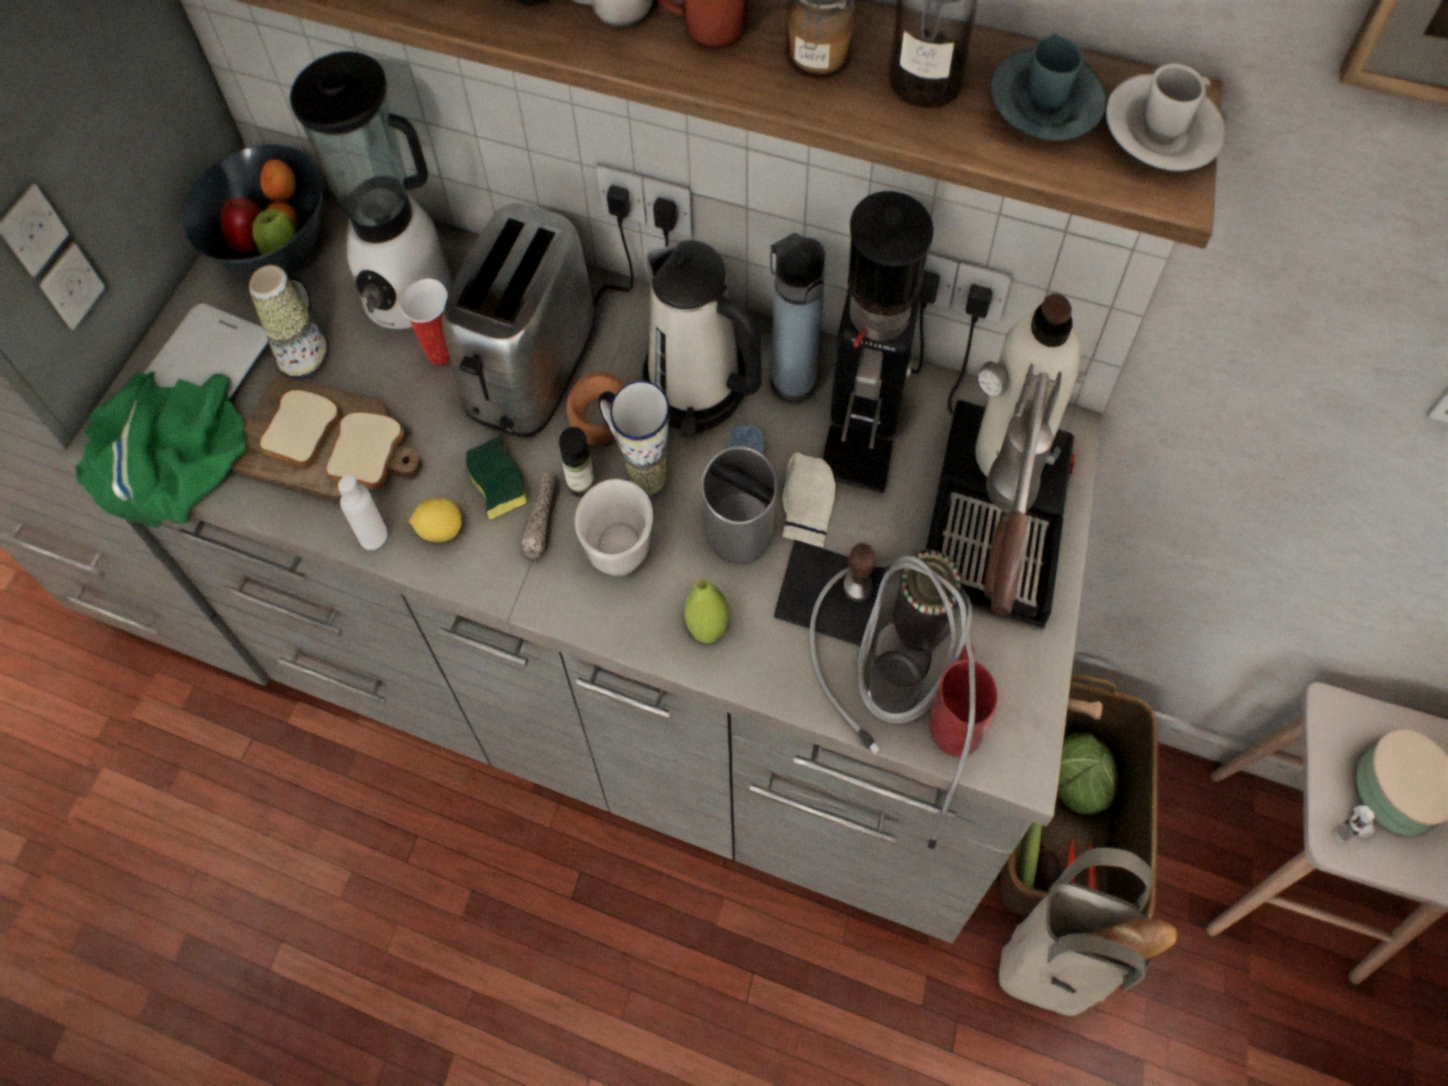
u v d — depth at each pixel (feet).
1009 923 7.092
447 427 5.370
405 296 5.329
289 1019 6.801
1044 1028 6.778
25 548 6.997
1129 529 6.063
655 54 3.985
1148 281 4.686
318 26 5.229
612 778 6.523
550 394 5.268
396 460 5.201
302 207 5.983
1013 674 4.718
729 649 4.779
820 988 6.897
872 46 4.006
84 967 6.954
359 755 7.657
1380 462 5.047
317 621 5.877
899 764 4.544
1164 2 3.779
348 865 7.276
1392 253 4.212
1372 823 5.901
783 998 6.868
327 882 7.220
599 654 4.770
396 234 5.310
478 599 4.900
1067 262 4.760
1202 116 3.737
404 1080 6.631
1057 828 7.376
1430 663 6.046
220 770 7.601
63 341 5.164
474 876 7.243
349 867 7.270
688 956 6.994
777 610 4.854
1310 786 6.003
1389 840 5.855
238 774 7.586
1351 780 6.020
